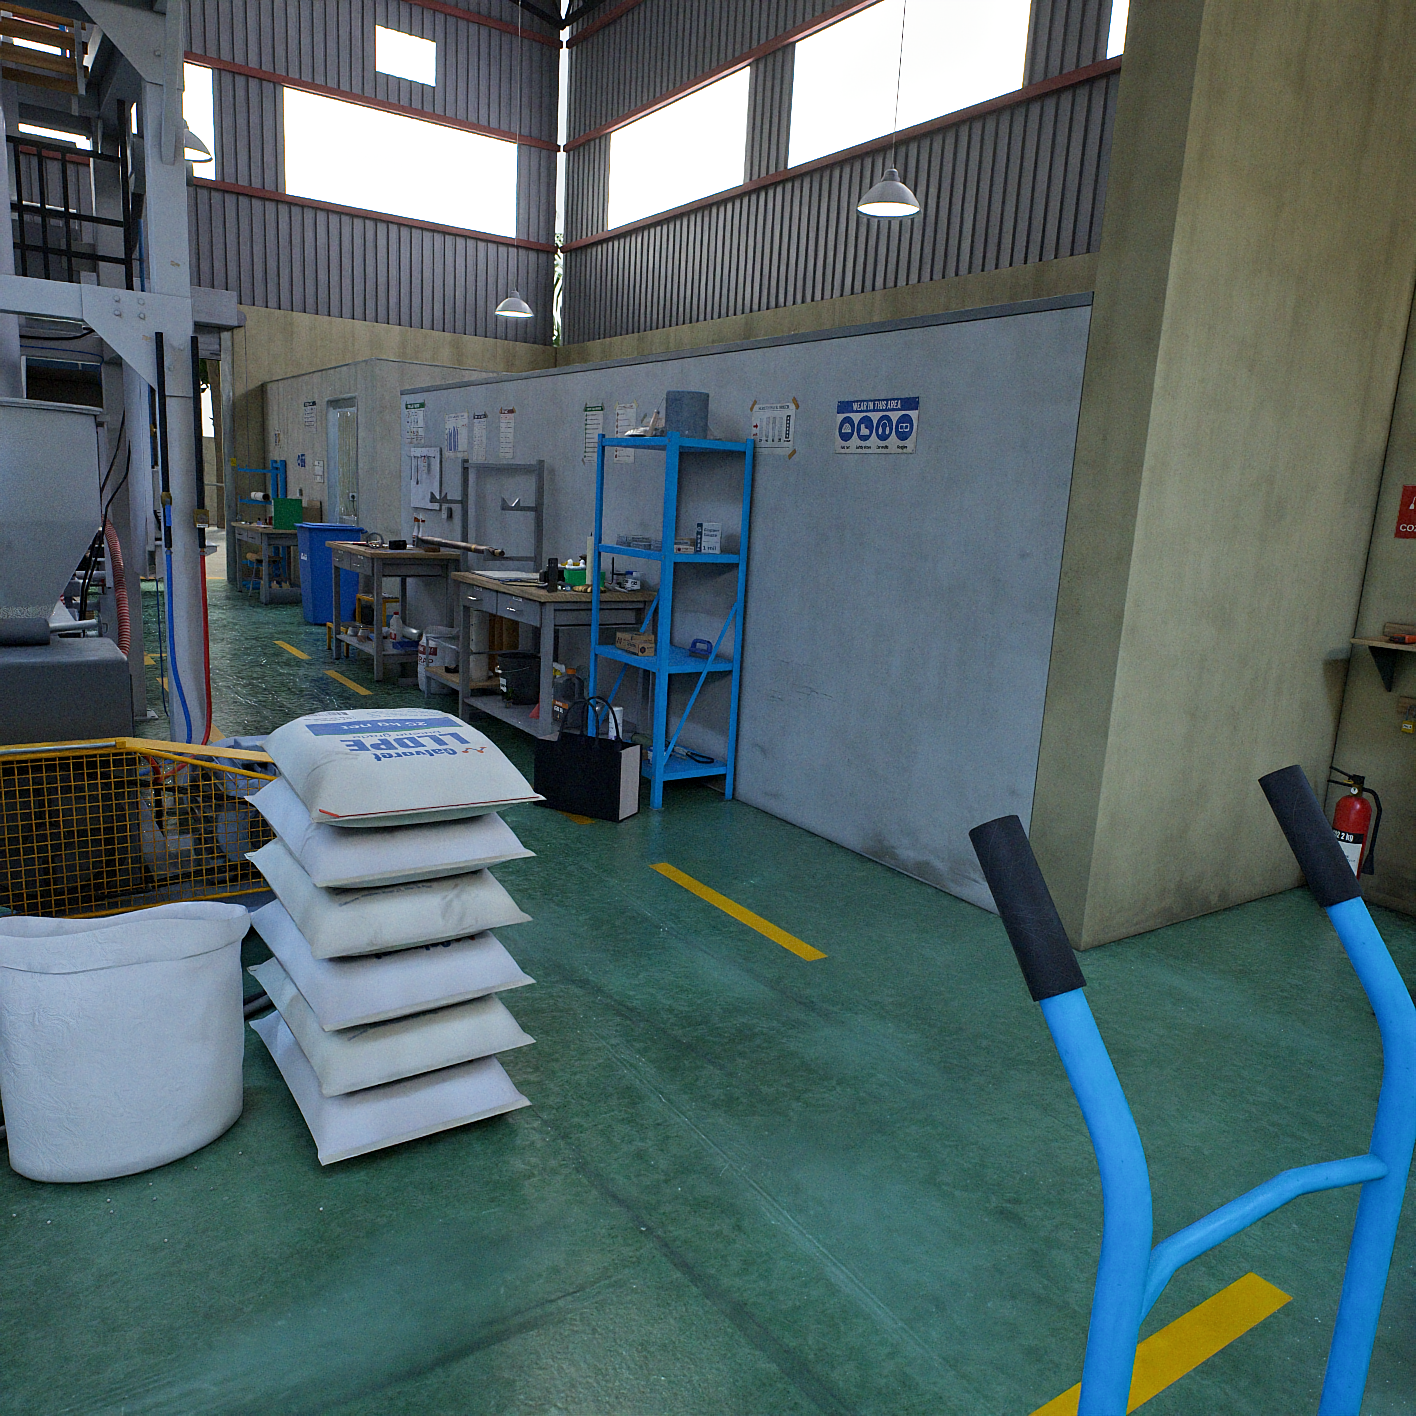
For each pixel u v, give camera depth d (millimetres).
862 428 4143
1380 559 3982
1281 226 3322
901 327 3938
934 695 3929
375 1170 2184
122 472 5655
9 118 4814
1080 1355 1806
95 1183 2098
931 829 3987
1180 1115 2552
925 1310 1887
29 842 2765
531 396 6502
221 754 2985
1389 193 3625
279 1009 2408
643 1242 2018
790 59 10927
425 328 14351
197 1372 1673
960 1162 2320
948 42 9217
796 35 10678
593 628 5124
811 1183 2220
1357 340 3692
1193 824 3707
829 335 4262
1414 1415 1721
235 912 2305
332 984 2128
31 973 2015
